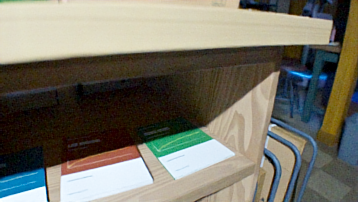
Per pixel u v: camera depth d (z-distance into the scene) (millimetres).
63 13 139
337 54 1642
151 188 356
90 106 672
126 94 785
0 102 679
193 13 190
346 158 1397
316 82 1829
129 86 856
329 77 3773
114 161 407
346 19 3856
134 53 225
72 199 313
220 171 401
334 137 1555
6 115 588
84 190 333
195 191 356
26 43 134
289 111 2239
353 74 1387
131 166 395
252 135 422
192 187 361
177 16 183
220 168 409
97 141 470
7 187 325
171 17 180
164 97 767
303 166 1374
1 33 124
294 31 271
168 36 185
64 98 731
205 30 202
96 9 149
